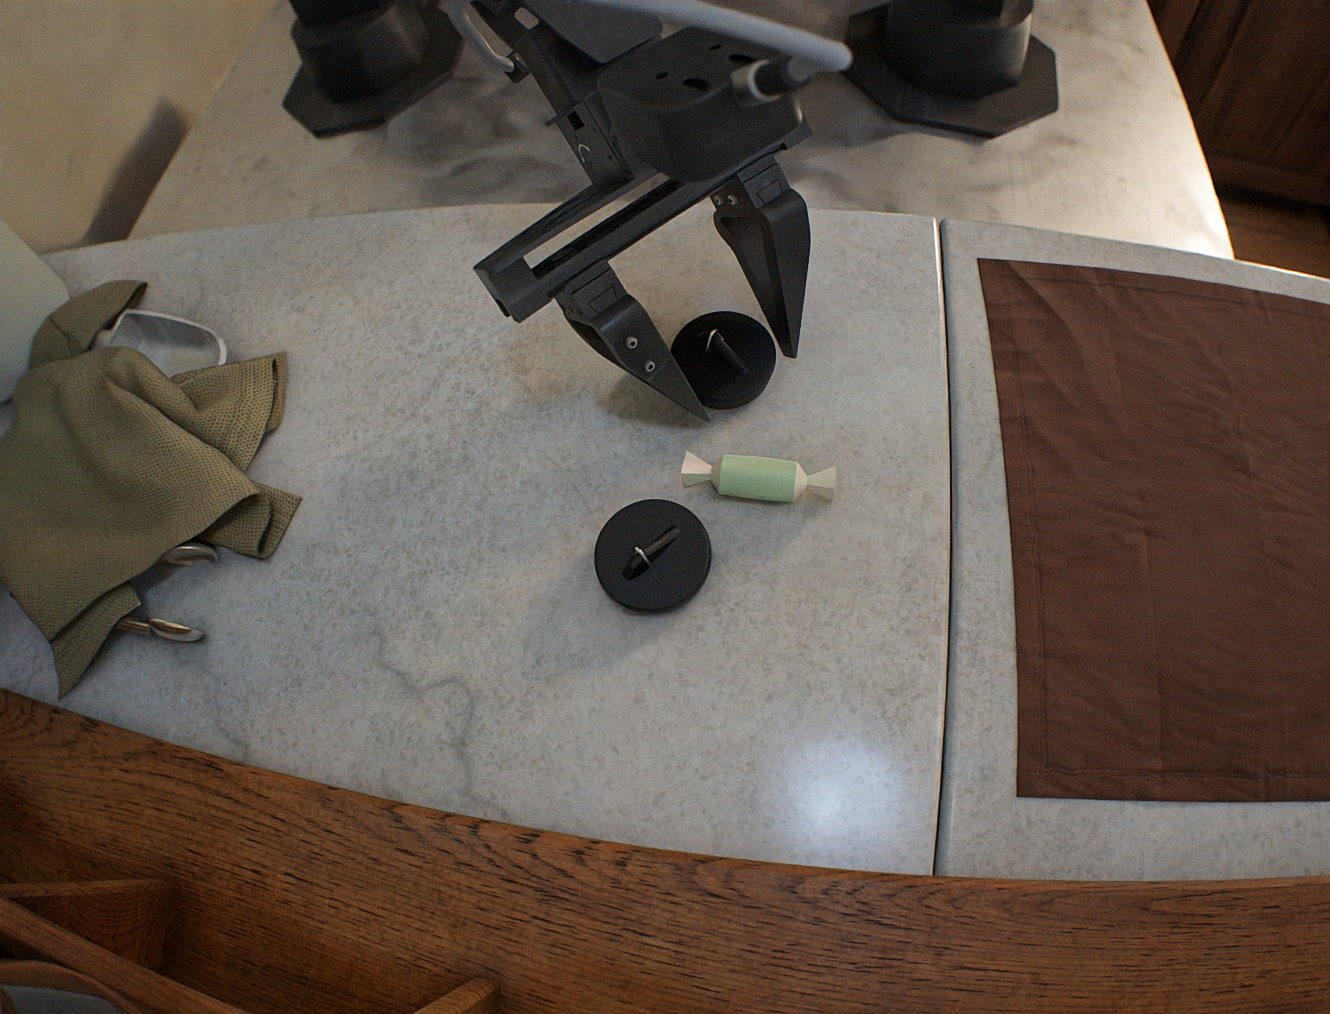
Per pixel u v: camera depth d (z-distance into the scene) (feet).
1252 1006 0.741
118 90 2.828
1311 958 0.745
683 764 1.000
